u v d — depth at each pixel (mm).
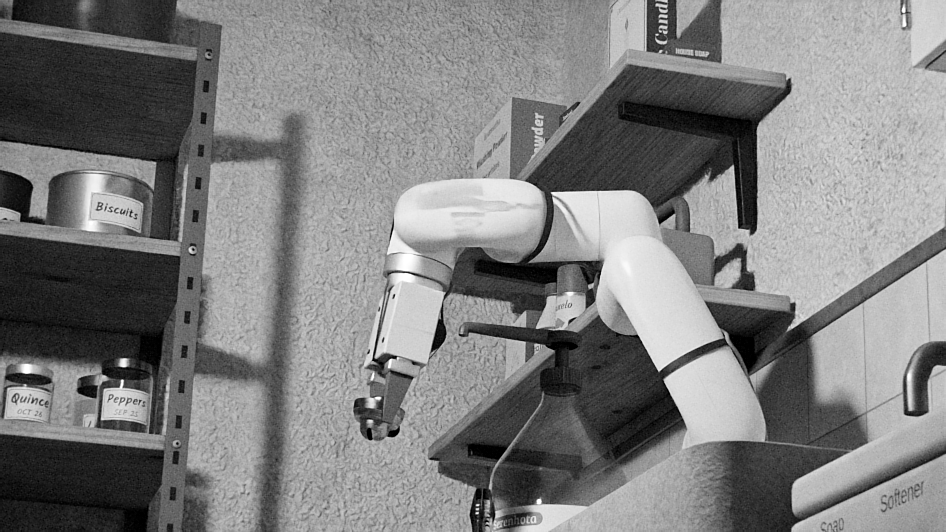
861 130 2517
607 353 2819
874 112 2490
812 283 2599
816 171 2627
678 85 2729
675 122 2794
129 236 2985
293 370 3441
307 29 3640
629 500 1336
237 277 3464
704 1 3094
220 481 3351
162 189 3460
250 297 3460
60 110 3289
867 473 1098
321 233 3529
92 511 3278
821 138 2625
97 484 3114
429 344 2300
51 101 3257
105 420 2969
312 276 3501
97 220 3018
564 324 3099
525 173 3062
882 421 2339
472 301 3570
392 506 3418
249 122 3555
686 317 2211
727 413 2179
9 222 2941
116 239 2978
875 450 1092
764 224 2767
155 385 3352
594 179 3050
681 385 2194
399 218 2310
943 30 2027
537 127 3423
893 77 2451
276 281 3481
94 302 3213
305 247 3514
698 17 3111
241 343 3431
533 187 2329
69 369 3337
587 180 3055
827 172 2596
